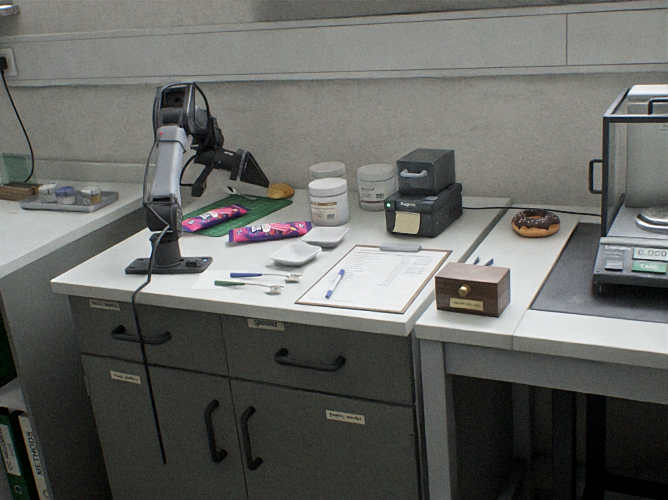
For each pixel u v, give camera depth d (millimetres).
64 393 2250
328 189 2005
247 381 1783
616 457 2266
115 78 2500
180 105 2034
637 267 1491
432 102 2135
